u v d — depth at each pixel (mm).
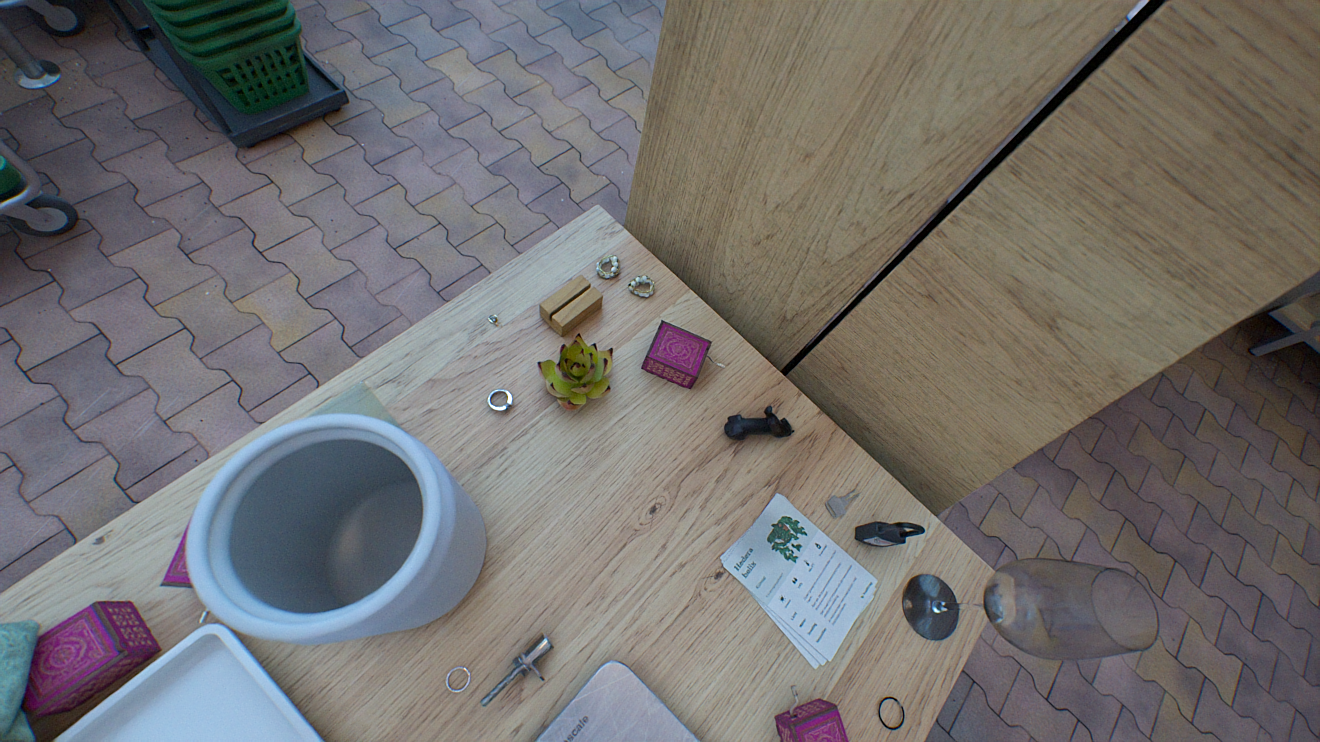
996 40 351
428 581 340
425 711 466
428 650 483
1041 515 1760
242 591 304
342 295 1534
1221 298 358
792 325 682
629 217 778
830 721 498
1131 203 358
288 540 412
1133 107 327
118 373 1336
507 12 2112
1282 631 1789
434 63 1933
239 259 1509
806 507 614
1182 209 342
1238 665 1705
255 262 1516
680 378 622
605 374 610
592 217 703
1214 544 1866
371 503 513
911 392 613
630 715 479
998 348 497
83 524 1207
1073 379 466
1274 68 280
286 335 1458
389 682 468
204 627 436
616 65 2131
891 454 713
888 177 463
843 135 467
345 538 497
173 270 1459
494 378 592
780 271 633
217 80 1495
